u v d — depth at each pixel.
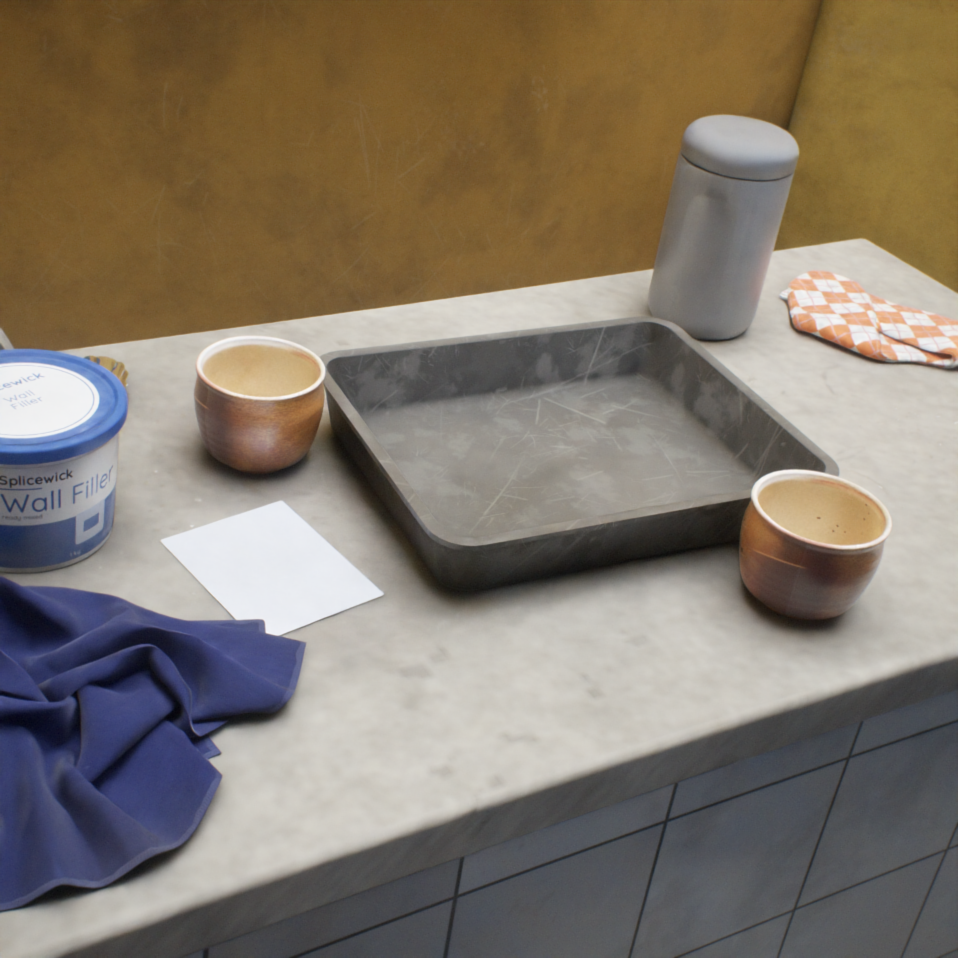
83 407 0.841
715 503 0.912
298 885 0.702
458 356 1.054
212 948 0.745
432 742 0.774
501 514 0.954
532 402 1.083
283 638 0.819
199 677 0.775
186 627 0.821
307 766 0.749
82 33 1.843
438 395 1.060
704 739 0.812
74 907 0.661
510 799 0.752
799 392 1.155
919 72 2.257
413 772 0.754
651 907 0.948
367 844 0.714
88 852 0.683
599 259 2.476
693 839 0.928
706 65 2.361
